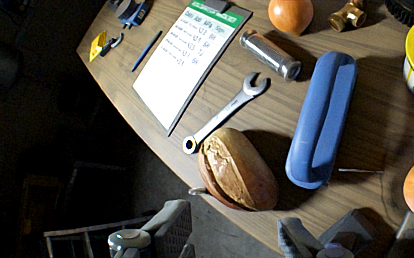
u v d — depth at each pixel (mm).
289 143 339
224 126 374
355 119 330
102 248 1231
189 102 409
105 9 720
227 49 436
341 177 305
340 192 297
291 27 365
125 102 465
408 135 305
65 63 1144
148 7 580
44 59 974
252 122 365
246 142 300
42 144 1040
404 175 286
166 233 60
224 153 272
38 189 741
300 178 251
